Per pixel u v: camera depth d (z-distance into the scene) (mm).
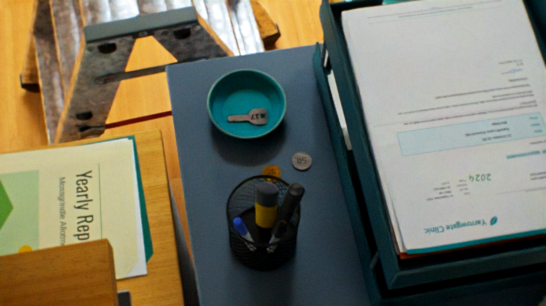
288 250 830
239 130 925
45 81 1799
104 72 1388
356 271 858
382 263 746
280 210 798
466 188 766
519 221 749
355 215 846
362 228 822
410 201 758
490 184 768
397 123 798
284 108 917
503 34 847
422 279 724
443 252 742
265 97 945
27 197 1064
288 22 2234
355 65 829
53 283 541
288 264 859
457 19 853
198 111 940
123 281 1020
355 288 849
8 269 544
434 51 836
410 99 811
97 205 1061
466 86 819
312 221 882
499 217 751
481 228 745
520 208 756
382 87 817
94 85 1419
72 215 1054
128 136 1111
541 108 810
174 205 1257
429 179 770
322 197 895
